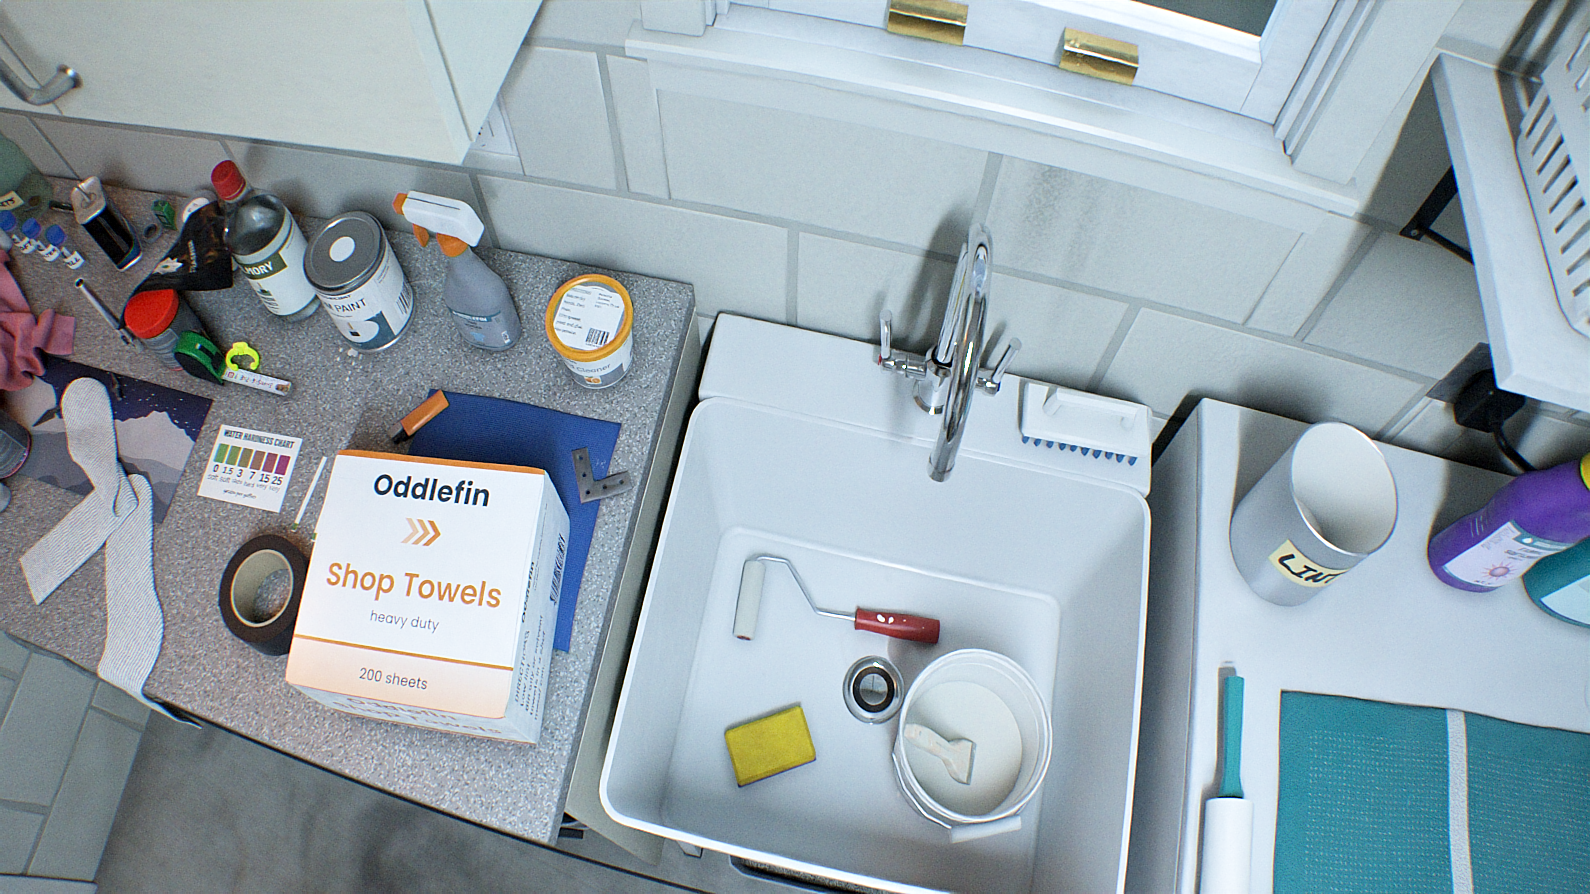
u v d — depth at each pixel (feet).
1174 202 2.889
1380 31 2.099
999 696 4.020
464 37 1.771
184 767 5.774
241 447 3.516
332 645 2.764
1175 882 2.825
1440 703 2.970
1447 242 2.438
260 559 3.204
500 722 2.749
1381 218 2.663
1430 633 3.081
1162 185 2.797
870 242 3.445
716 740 4.214
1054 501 3.796
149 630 3.180
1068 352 3.704
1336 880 2.723
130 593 3.238
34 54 1.816
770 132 3.083
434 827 5.698
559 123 3.251
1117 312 3.421
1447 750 2.886
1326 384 3.426
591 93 3.093
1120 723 3.357
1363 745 2.908
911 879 3.959
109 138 3.865
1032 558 4.233
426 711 2.749
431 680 2.729
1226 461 3.375
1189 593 3.278
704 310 4.054
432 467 3.012
